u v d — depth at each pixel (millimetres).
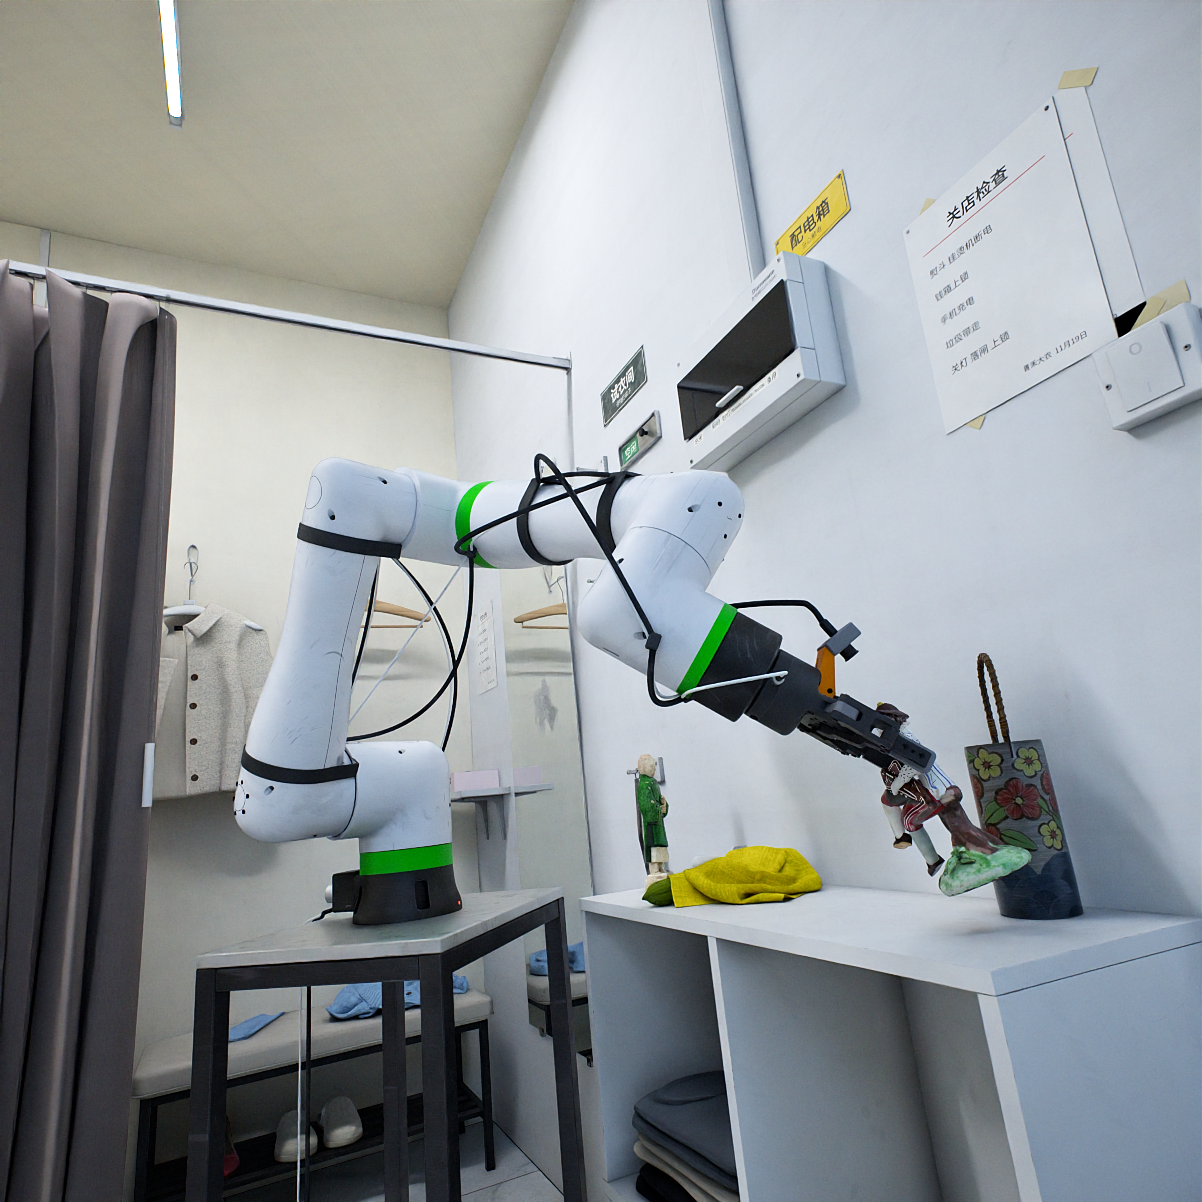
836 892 1057
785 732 750
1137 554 771
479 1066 2551
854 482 1114
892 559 1048
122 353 1527
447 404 3135
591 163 1959
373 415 2987
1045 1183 562
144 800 1378
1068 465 834
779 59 1292
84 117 2276
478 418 2817
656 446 1634
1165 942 681
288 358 2902
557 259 2154
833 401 1156
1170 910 741
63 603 1395
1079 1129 588
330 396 2933
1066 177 843
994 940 690
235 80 2202
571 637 2020
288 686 994
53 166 2425
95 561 1426
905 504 1030
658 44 1660
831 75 1179
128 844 1361
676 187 1581
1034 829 775
